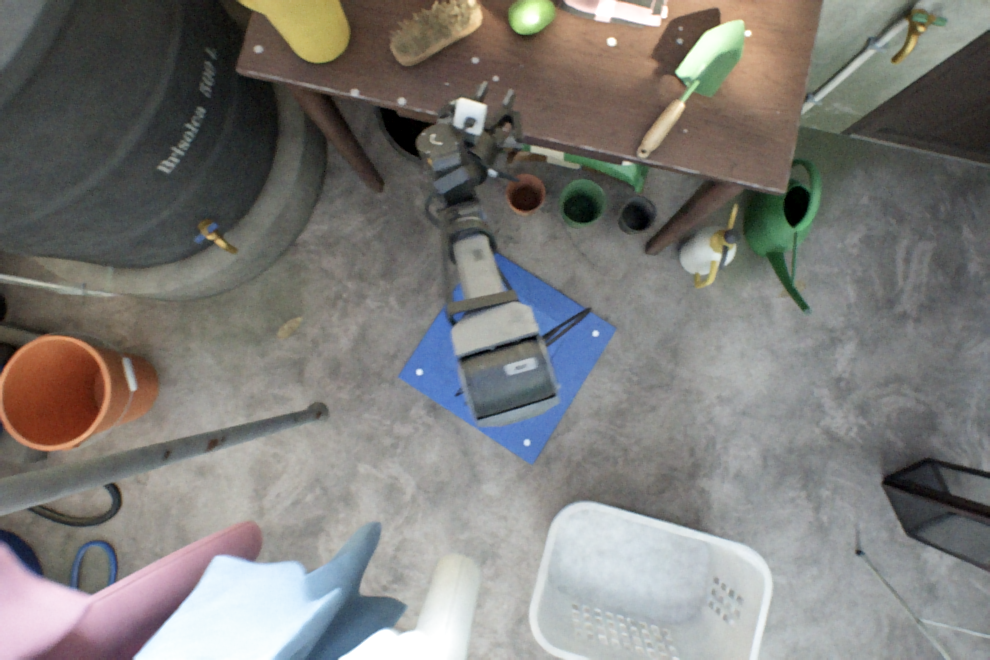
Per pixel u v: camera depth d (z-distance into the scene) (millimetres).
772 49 1002
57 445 1464
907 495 1602
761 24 1006
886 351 1747
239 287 1780
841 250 1776
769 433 1728
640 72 1000
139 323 1773
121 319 1774
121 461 845
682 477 1718
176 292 1628
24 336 1671
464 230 662
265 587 410
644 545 1698
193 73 1151
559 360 1740
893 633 1674
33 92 840
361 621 762
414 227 1793
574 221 1786
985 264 1769
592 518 1706
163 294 1626
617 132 990
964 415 1729
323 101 1205
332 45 967
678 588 1686
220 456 1734
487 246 650
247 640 368
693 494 1714
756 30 1005
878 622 1677
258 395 1750
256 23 1013
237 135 1377
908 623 1676
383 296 1774
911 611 1441
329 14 902
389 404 1744
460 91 999
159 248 1440
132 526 1717
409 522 1712
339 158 1815
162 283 1581
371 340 1762
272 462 1731
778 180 981
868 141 1807
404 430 1737
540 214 1794
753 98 994
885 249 1776
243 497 1723
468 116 723
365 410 1743
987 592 1682
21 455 1642
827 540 1699
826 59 1465
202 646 346
